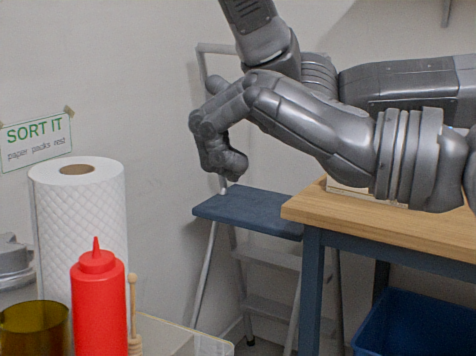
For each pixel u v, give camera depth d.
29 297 0.851
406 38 1.763
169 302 1.831
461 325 1.751
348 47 1.858
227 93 0.392
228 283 2.171
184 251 1.858
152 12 1.521
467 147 0.354
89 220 0.663
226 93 0.393
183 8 1.637
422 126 0.358
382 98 0.723
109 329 0.595
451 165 0.350
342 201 1.286
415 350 1.844
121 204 0.698
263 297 2.162
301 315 1.355
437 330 1.792
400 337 1.859
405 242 1.137
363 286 2.055
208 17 1.755
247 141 2.113
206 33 1.759
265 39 0.680
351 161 0.366
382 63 0.754
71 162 0.720
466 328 1.745
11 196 1.222
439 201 0.357
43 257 0.685
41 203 0.660
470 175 0.345
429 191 0.358
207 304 2.054
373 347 1.751
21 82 1.197
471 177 0.345
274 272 2.233
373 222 1.178
